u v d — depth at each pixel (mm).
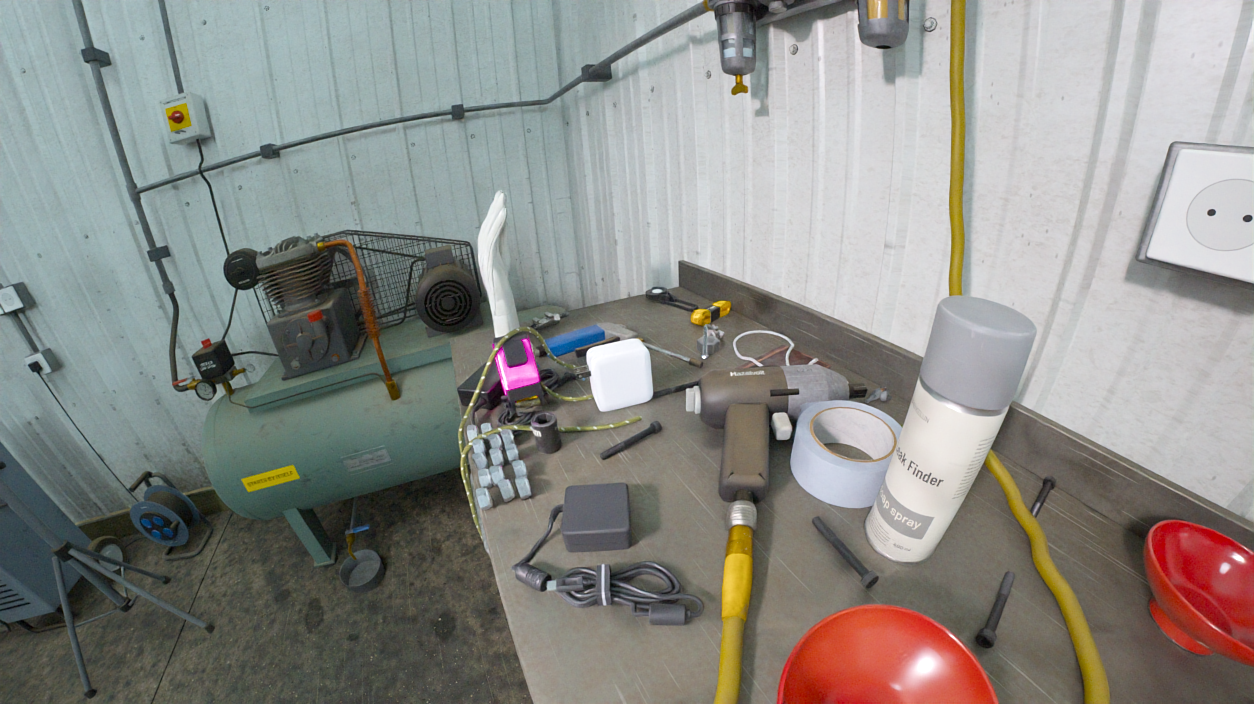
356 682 822
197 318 1111
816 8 424
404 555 1256
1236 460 157
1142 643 139
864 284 528
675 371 560
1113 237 226
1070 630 162
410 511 1454
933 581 234
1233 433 159
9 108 537
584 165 1340
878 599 233
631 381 475
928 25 308
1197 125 146
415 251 1441
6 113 535
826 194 543
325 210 1224
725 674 196
